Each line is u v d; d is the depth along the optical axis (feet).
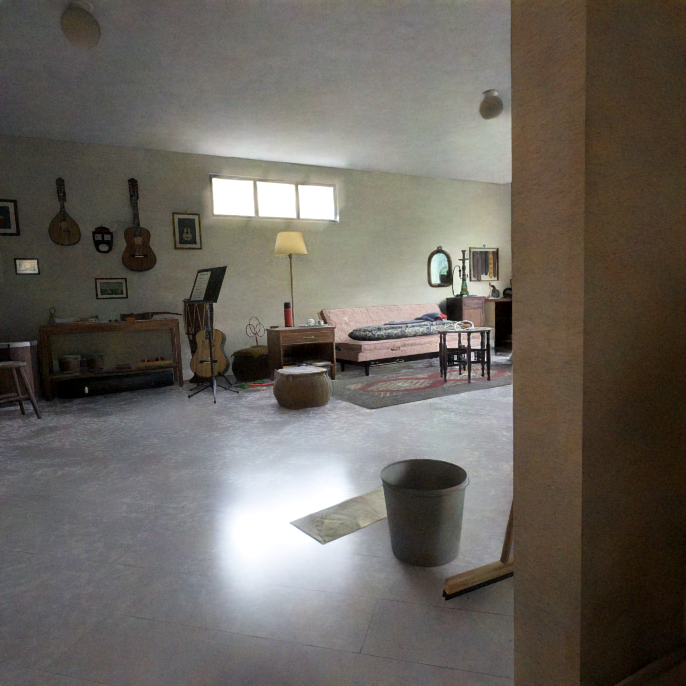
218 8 8.800
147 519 6.119
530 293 2.797
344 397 13.145
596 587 2.709
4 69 10.708
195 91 12.182
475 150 18.101
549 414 2.743
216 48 10.173
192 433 10.139
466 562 4.854
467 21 9.530
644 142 2.629
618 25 2.466
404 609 4.161
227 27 9.416
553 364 2.691
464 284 22.541
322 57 10.723
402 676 3.427
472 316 22.048
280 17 9.153
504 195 23.988
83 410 12.871
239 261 18.164
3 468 8.339
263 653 3.704
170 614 4.216
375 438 9.265
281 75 11.500
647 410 2.814
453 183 22.494
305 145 16.750
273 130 15.165
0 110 12.871
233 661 3.634
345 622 4.023
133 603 4.393
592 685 2.755
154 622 4.118
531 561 2.953
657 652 3.044
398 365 19.056
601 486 2.666
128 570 4.948
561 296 2.609
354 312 18.329
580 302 2.507
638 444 2.797
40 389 14.648
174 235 16.995
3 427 11.315
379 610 4.161
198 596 4.461
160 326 15.665
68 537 5.717
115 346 16.426
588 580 2.671
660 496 2.938
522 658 3.087
